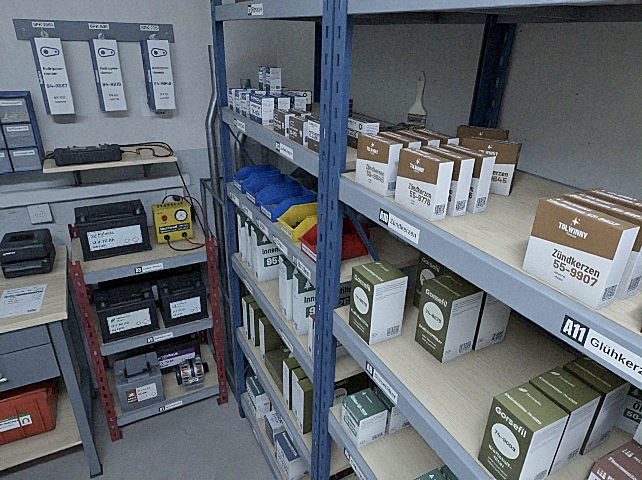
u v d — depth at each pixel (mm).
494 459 695
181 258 1941
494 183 864
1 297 1663
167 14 1928
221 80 1634
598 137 888
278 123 1239
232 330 2197
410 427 1209
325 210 1009
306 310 1392
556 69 940
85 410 1851
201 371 2292
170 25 1939
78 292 1785
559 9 807
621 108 840
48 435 1902
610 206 526
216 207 2274
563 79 931
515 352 986
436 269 1040
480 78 1058
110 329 1942
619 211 511
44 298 1666
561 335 522
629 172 847
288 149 1147
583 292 511
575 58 901
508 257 617
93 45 1762
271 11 1093
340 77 852
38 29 1732
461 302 895
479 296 918
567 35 907
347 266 1166
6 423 1810
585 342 496
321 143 970
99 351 1926
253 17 1204
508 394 678
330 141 932
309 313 1403
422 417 813
